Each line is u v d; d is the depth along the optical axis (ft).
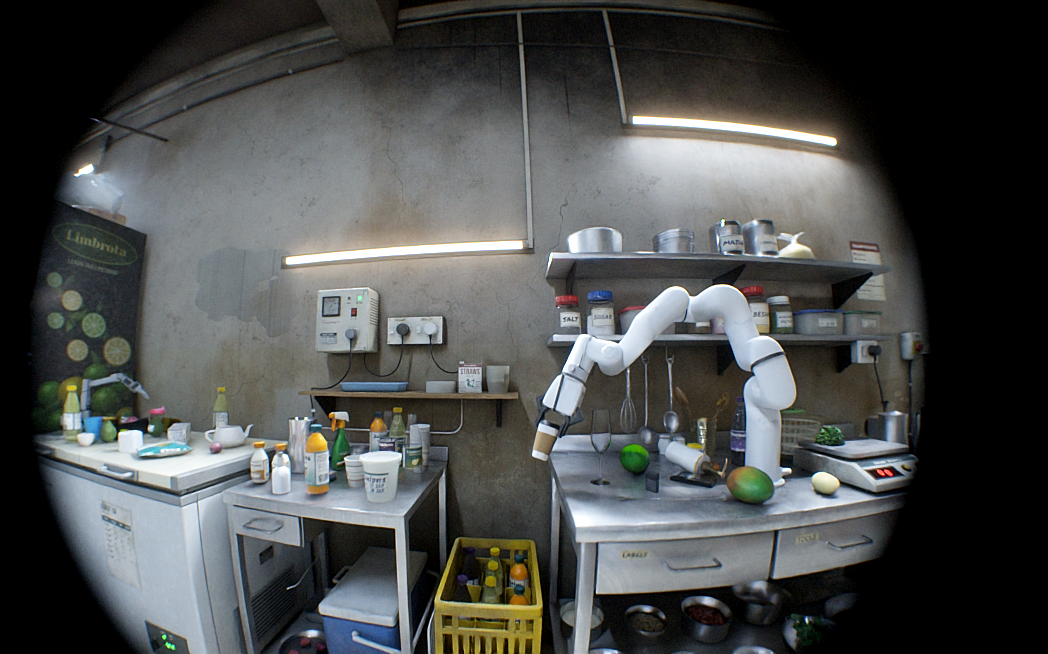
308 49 5.346
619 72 4.582
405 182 4.885
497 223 4.675
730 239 3.674
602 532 2.130
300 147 5.178
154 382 5.318
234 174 5.336
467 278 4.681
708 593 3.909
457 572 3.825
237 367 5.073
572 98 4.649
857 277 3.514
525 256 4.600
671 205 4.388
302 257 4.919
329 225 5.001
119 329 4.805
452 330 4.666
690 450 3.078
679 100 4.443
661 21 4.541
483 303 4.634
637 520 2.165
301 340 4.945
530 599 3.542
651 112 4.488
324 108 5.176
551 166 4.628
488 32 4.895
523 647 2.614
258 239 5.162
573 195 4.566
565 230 4.553
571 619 3.587
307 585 4.444
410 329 4.554
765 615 3.064
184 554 2.603
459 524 4.503
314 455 3.018
